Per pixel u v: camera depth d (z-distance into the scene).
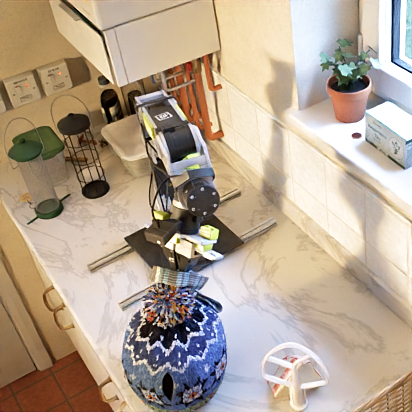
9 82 2.027
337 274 1.760
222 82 1.926
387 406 1.230
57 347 2.697
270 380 1.430
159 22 1.702
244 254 1.827
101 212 1.977
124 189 2.051
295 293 1.717
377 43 1.556
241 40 1.737
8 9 1.953
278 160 1.846
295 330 1.631
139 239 1.847
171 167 1.287
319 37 1.571
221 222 1.885
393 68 1.585
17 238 2.346
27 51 2.046
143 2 1.650
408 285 1.565
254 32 1.662
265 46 1.647
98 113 2.291
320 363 1.371
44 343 2.648
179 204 1.356
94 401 2.582
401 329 1.621
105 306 1.710
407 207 1.395
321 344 1.597
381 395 1.201
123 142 2.079
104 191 2.033
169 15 1.708
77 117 1.892
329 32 1.581
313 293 1.715
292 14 1.493
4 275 2.372
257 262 1.803
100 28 1.624
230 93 1.914
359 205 1.590
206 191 1.280
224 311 1.683
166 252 1.415
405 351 1.573
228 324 1.652
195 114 2.068
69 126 1.871
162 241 1.298
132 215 1.962
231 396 1.502
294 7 1.486
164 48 1.747
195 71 1.906
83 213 1.977
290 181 1.841
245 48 1.738
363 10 1.545
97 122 2.305
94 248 1.867
